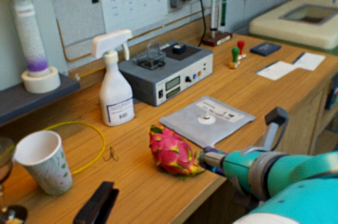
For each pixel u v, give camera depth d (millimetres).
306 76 1024
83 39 960
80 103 931
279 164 344
